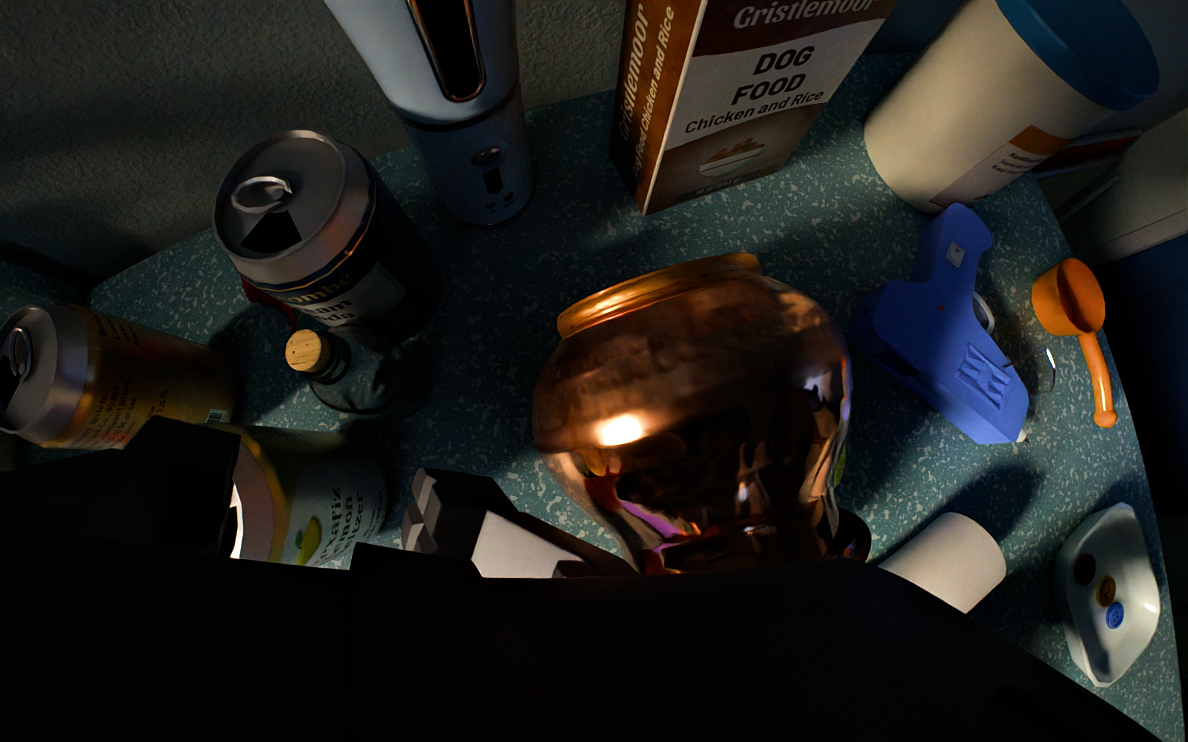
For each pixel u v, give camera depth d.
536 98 0.298
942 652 0.051
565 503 0.245
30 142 0.154
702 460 0.129
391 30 0.119
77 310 0.144
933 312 0.238
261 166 0.146
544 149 0.278
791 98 0.196
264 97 0.210
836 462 0.152
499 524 0.075
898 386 0.261
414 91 0.149
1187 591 0.830
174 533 0.052
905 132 0.245
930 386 0.240
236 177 0.145
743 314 0.135
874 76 0.301
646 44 0.168
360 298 0.178
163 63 0.161
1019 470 0.254
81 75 0.142
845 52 0.170
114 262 0.267
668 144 0.201
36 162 0.165
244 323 0.255
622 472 0.138
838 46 0.164
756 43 0.149
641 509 0.142
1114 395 0.266
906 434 0.256
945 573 0.197
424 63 0.136
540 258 0.266
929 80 0.213
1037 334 0.271
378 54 0.130
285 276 0.145
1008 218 0.286
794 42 0.154
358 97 0.241
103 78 0.150
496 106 0.172
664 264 0.268
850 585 0.068
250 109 0.213
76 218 0.213
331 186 0.145
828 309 0.267
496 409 0.252
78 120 0.160
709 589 0.054
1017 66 0.160
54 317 0.132
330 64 0.210
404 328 0.228
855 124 0.291
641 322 0.143
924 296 0.240
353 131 0.266
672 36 0.148
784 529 0.144
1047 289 0.256
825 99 0.206
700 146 0.213
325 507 0.166
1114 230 0.897
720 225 0.273
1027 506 0.251
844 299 0.268
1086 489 0.253
